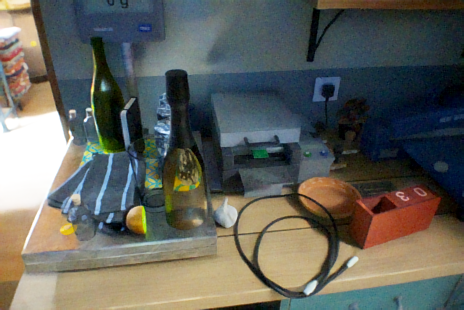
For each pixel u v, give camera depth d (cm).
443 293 85.3
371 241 80.1
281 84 118.7
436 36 117.4
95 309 67.8
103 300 69.3
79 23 91.7
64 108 112.5
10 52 326.1
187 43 107.2
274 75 116.7
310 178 98.9
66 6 97.0
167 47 107.0
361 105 120.3
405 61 120.8
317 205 92.3
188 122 63.6
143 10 92.1
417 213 80.9
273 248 81.0
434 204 81.6
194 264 77.0
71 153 99.0
